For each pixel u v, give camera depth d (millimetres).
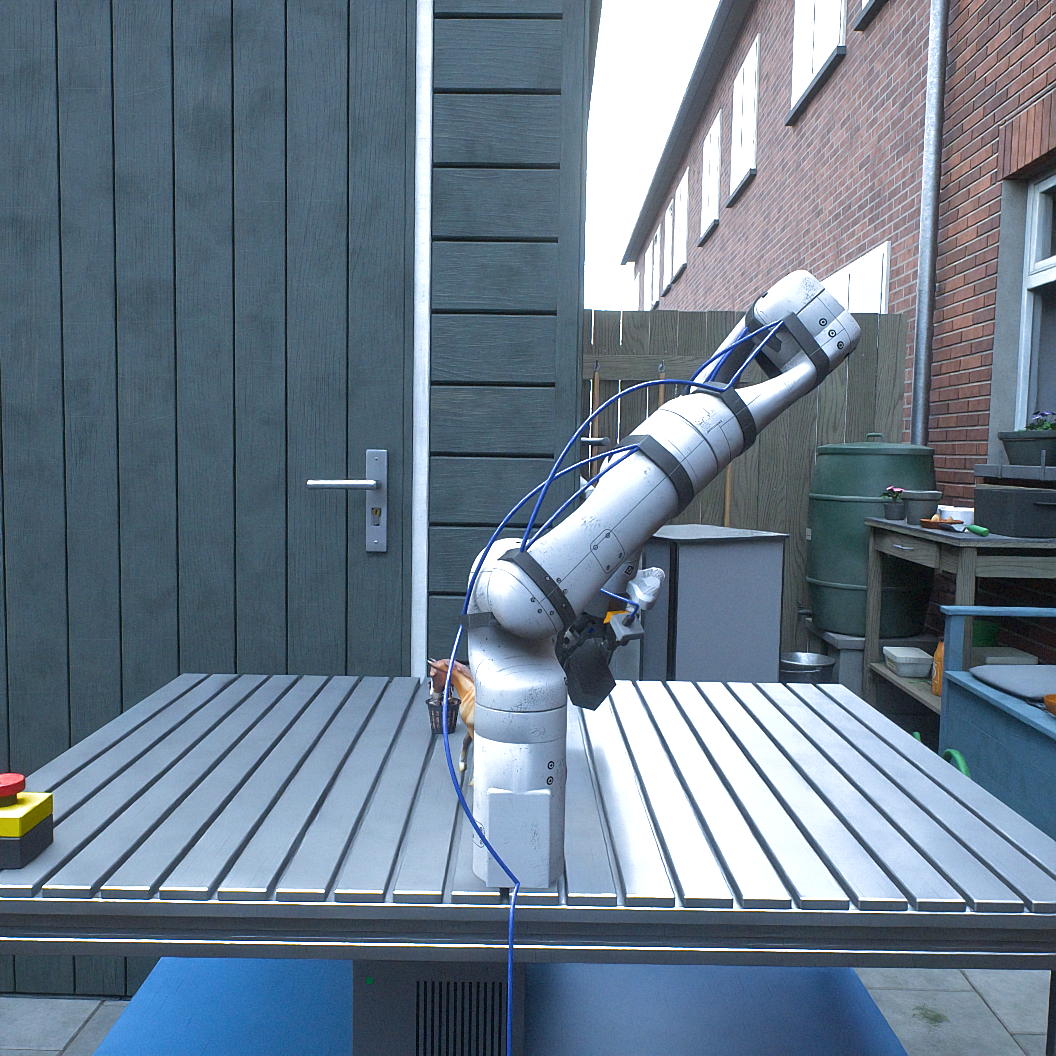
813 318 1034
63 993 2024
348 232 1878
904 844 1078
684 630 2863
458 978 1323
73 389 1902
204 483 1910
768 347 1067
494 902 943
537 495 1905
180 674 1941
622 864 1013
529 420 1894
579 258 1863
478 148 1856
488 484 1906
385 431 1893
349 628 1925
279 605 1925
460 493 1908
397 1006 1326
